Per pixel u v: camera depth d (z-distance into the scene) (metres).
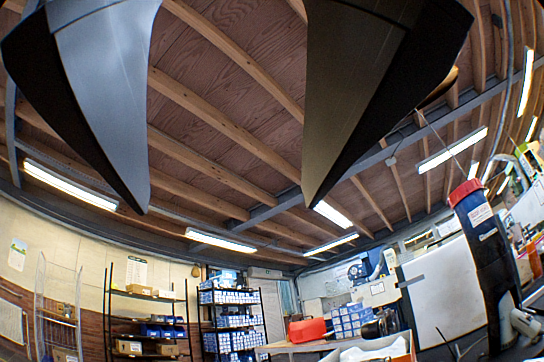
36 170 1.477
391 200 4.196
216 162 2.575
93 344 1.848
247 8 1.176
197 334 3.479
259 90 1.846
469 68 1.521
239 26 1.299
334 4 0.050
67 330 1.611
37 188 2.123
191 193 2.822
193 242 4.521
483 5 0.694
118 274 2.985
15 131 1.140
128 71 0.051
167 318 2.837
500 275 0.263
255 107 2.004
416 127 2.288
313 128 0.075
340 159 0.060
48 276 1.719
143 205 0.070
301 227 4.601
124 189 0.057
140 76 0.061
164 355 2.258
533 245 0.404
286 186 3.223
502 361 0.134
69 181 1.844
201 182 2.862
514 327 0.170
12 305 0.895
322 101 0.067
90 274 2.533
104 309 2.254
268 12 1.224
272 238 4.799
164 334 2.469
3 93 0.669
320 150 0.070
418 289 0.689
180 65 1.487
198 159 2.333
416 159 3.053
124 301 2.825
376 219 4.964
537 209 1.323
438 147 2.833
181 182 2.755
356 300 4.163
